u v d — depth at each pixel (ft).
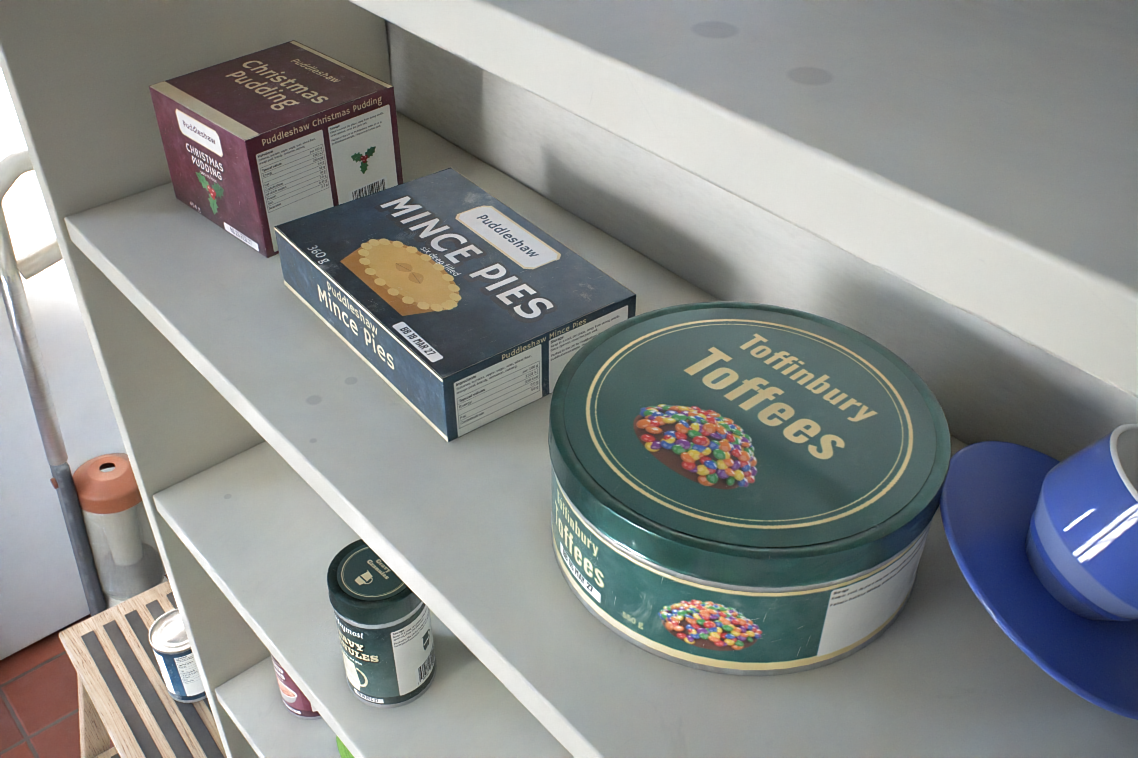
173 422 3.361
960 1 1.096
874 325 2.235
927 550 1.941
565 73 1.030
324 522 3.347
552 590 1.862
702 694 1.701
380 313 2.223
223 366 2.340
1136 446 1.716
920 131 0.865
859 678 1.727
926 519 1.680
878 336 2.239
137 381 3.208
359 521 2.011
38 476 6.567
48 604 7.060
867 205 0.821
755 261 2.425
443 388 2.070
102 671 5.115
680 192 2.521
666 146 0.964
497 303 2.254
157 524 3.509
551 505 2.021
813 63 0.970
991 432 2.118
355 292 2.282
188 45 2.831
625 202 2.690
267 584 3.153
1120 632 1.713
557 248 2.426
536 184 2.949
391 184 2.860
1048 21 1.055
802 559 1.566
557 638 1.783
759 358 1.932
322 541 3.286
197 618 3.823
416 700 2.851
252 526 3.332
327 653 2.965
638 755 1.617
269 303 2.526
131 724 4.894
